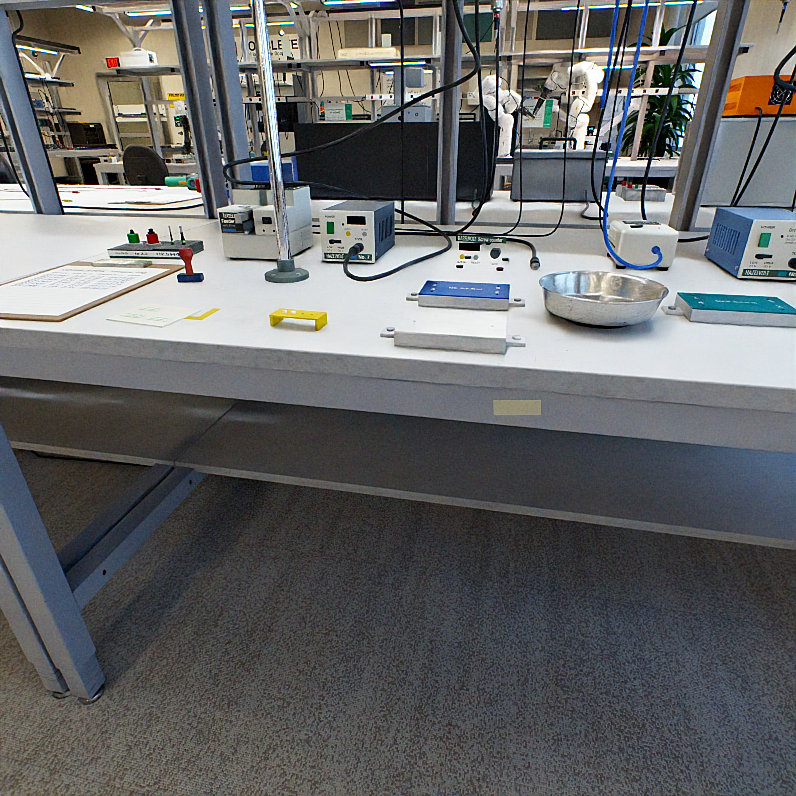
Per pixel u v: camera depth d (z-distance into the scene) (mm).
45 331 614
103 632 1189
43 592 886
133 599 1273
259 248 936
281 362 563
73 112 7008
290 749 959
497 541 1448
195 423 1484
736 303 634
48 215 1536
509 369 511
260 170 1812
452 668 1103
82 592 975
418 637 1172
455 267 896
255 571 1353
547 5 4218
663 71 5183
